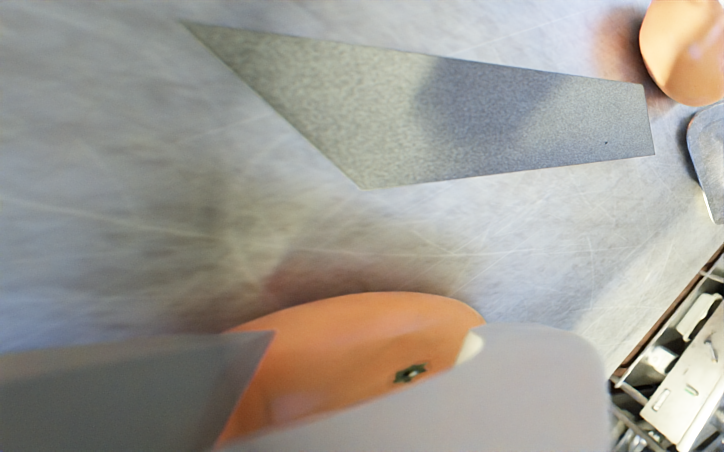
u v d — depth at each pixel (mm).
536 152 114
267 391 66
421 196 104
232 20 65
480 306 138
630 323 255
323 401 73
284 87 64
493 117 98
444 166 93
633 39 147
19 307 59
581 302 194
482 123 96
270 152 76
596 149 136
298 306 82
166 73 62
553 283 168
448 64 84
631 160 179
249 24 67
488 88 94
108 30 56
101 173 60
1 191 54
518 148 108
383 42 83
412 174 87
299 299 90
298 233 85
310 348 72
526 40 111
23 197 56
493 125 99
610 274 206
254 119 72
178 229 70
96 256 63
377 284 104
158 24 59
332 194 87
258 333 56
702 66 142
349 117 73
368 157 79
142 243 67
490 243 130
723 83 161
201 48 63
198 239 72
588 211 168
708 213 292
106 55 57
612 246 196
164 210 67
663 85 155
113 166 61
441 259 117
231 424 63
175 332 75
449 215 113
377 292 95
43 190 57
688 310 1922
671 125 195
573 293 184
